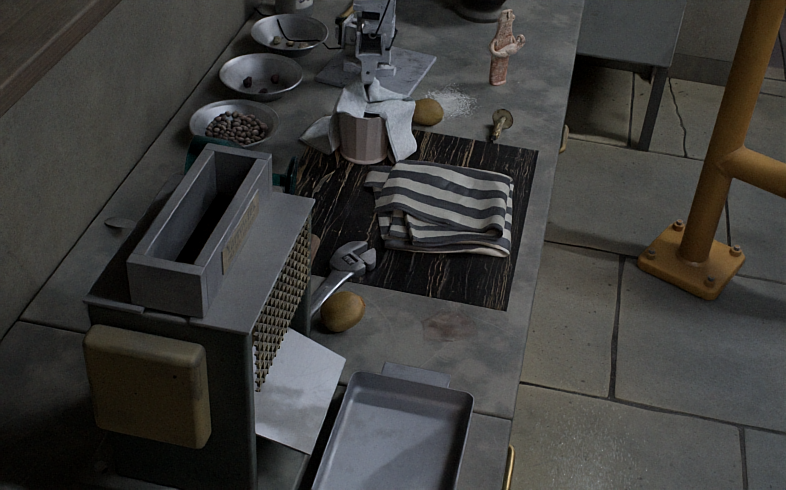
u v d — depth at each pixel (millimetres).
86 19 827
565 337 2541
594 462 2231
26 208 1240
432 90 1771
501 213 1440
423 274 1377
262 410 1041
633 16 2950
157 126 1601
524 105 1753
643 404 2382
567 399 2374
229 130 1598
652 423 2333
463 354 1263
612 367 2474
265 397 1054
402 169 1535
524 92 1788
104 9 856
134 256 884
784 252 2880
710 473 2230
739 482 2215
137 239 982
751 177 2522
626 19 2960
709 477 2221
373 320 1300
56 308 1276
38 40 778
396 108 1544
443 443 1146
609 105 3463
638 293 2693
